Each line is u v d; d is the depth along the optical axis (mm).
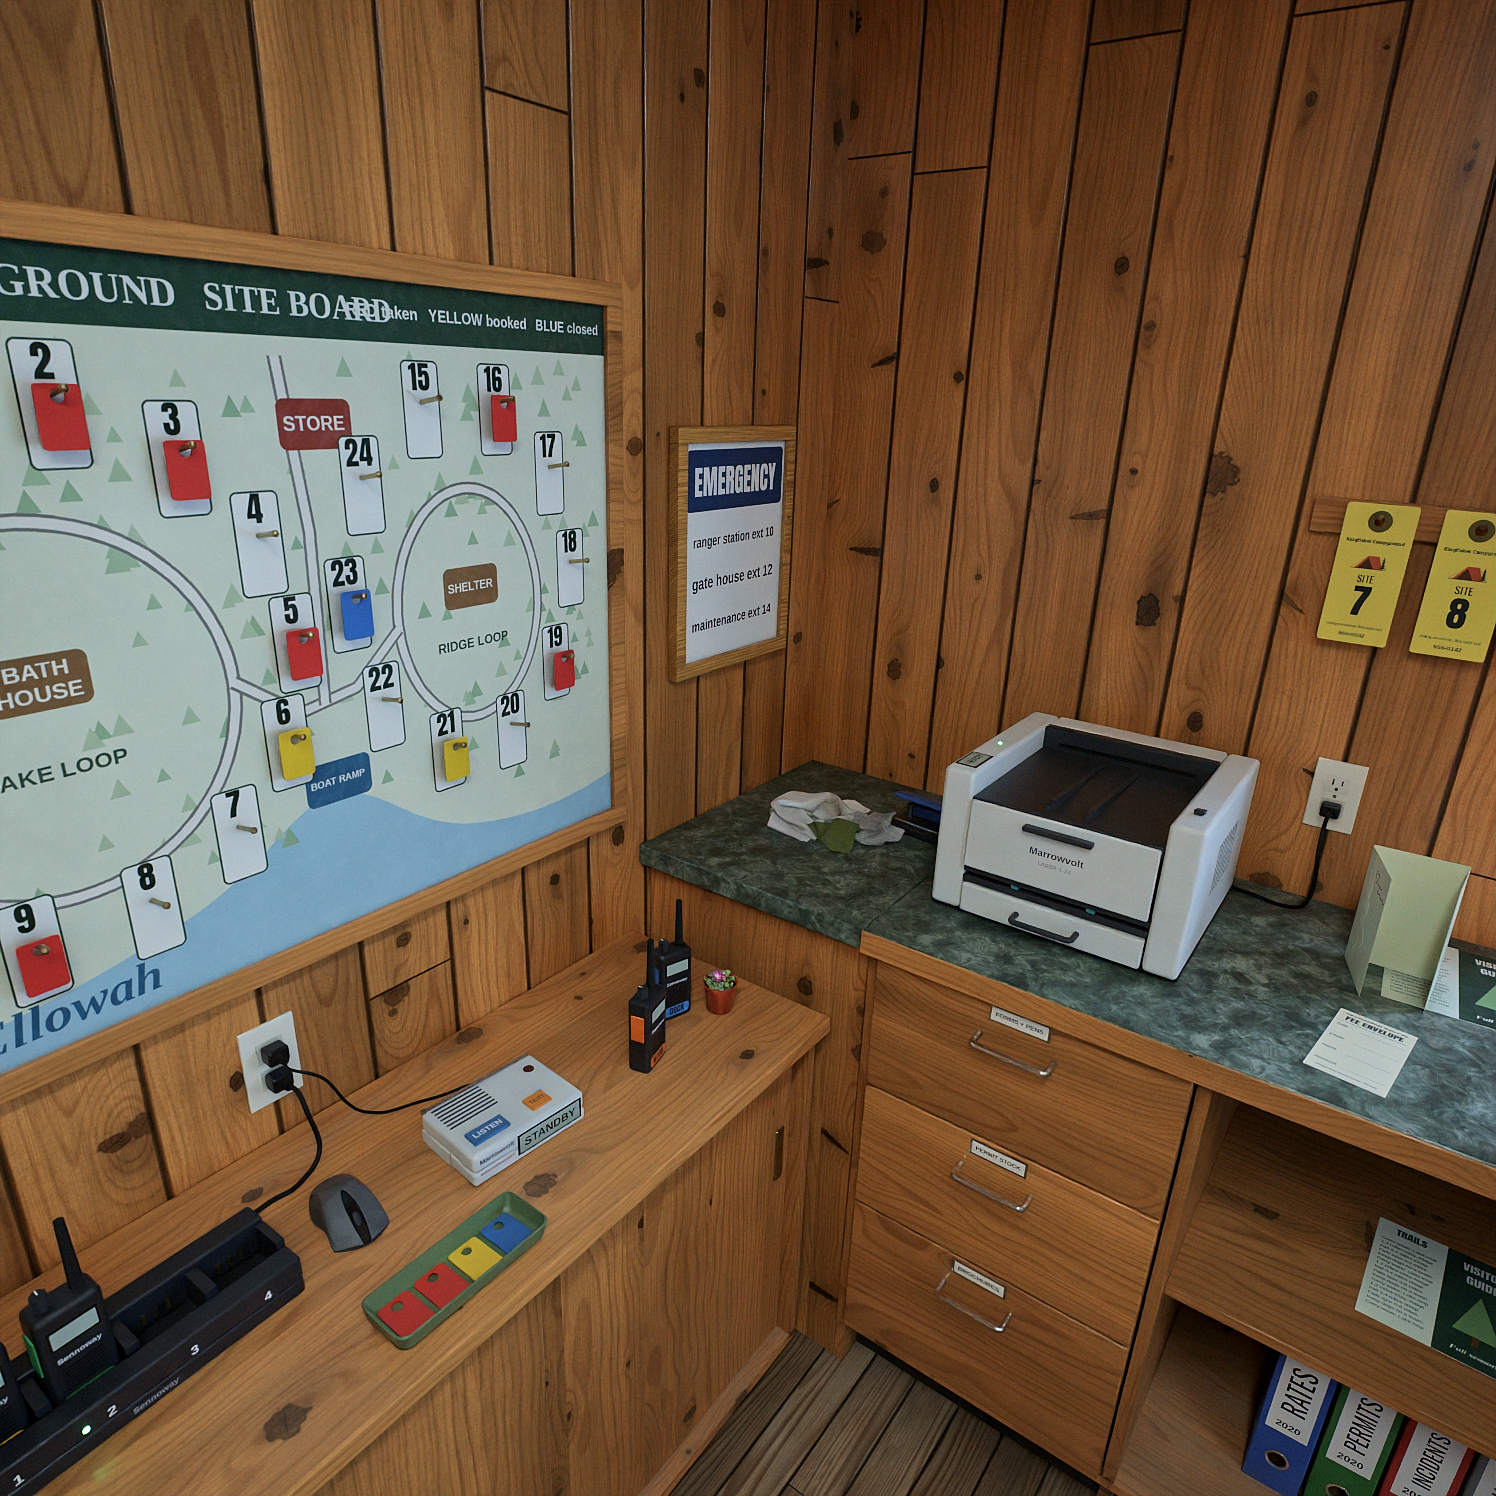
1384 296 1344
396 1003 1363
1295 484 1467
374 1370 959
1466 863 1466
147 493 944
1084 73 1486
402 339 1121
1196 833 1270
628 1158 1236
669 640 1648
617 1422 1381
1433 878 1344
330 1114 1292
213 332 957
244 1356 968
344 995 1288
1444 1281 1397
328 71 998
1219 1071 1196
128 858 1010
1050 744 1656
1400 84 1274
